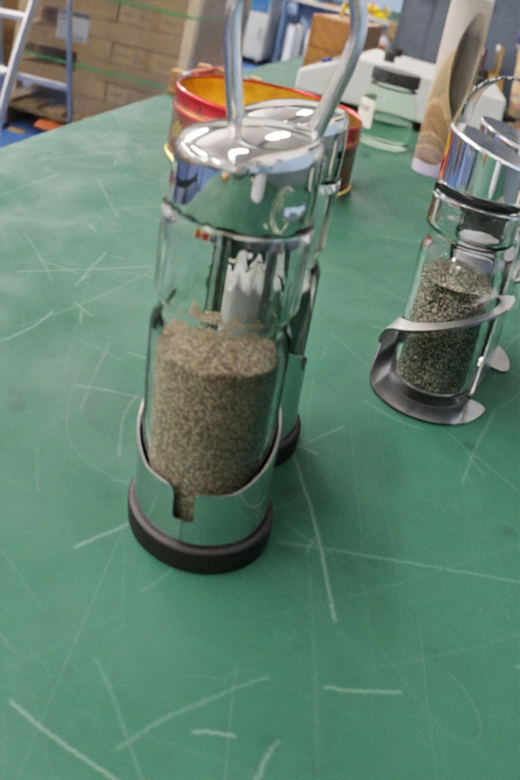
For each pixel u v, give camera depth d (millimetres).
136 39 3170
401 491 241
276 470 232
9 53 3582
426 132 719
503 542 227
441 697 157
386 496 236
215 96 629
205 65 851
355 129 560
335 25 1213
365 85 950
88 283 313
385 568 201
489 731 148
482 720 151
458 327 277
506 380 345
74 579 155
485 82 302
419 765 133
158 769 111
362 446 261
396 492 240
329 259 435
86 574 159
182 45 3164
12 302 272
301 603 178
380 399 297
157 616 155
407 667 165
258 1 7346
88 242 354
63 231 356
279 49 8084
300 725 137
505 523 237
